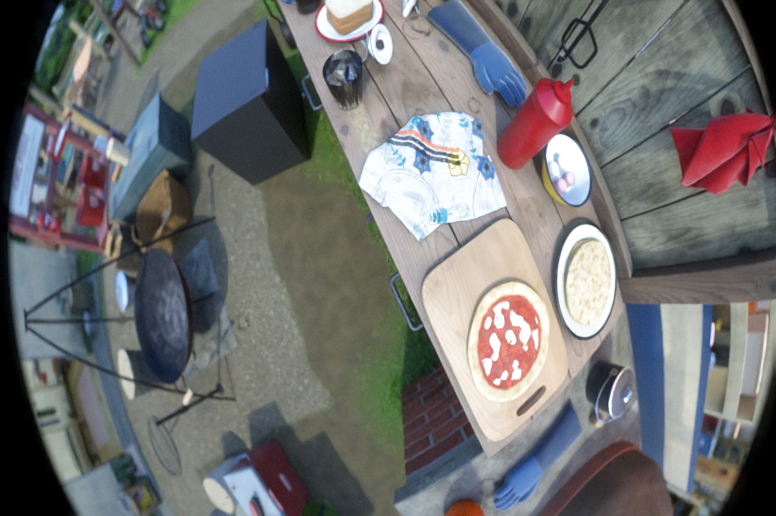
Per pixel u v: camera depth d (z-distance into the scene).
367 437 1.231
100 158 0.964
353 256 1.345
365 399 1.258
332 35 0.514
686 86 0.147
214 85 0.800
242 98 0.788
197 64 1.520
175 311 1.101
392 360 1.286
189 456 1.136
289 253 1.341
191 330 0.967
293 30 0.531
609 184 0.434
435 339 0.451
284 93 1.038
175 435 1.150
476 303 0.442
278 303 1.309
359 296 1.322
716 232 0.154
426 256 0.467
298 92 1.339
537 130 0.348
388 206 0.468
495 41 0.533
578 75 0.391
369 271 1.338
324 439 1.222
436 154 0.481
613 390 0.398
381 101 0.503
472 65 0.520
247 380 1.249
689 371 0.297
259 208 1.368
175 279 1.099
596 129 0.412
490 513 0.469
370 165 0.468
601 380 0.455
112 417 1.054
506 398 0.408
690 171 0.167
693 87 0.132
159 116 1.002
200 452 1.152
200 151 1.413
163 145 1.034
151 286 1.044
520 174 0.490
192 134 0.773
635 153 0.326
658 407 0.439
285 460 1.157
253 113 0.857
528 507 0.467
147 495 0.863
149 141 0.963
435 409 0.870
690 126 0.168
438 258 0.467
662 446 0.389
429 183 0.475
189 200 1.355
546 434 0.498
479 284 0.446
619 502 0.275
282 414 1.232
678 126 0.196
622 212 0.419
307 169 1.395
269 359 1.270
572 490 0.429
